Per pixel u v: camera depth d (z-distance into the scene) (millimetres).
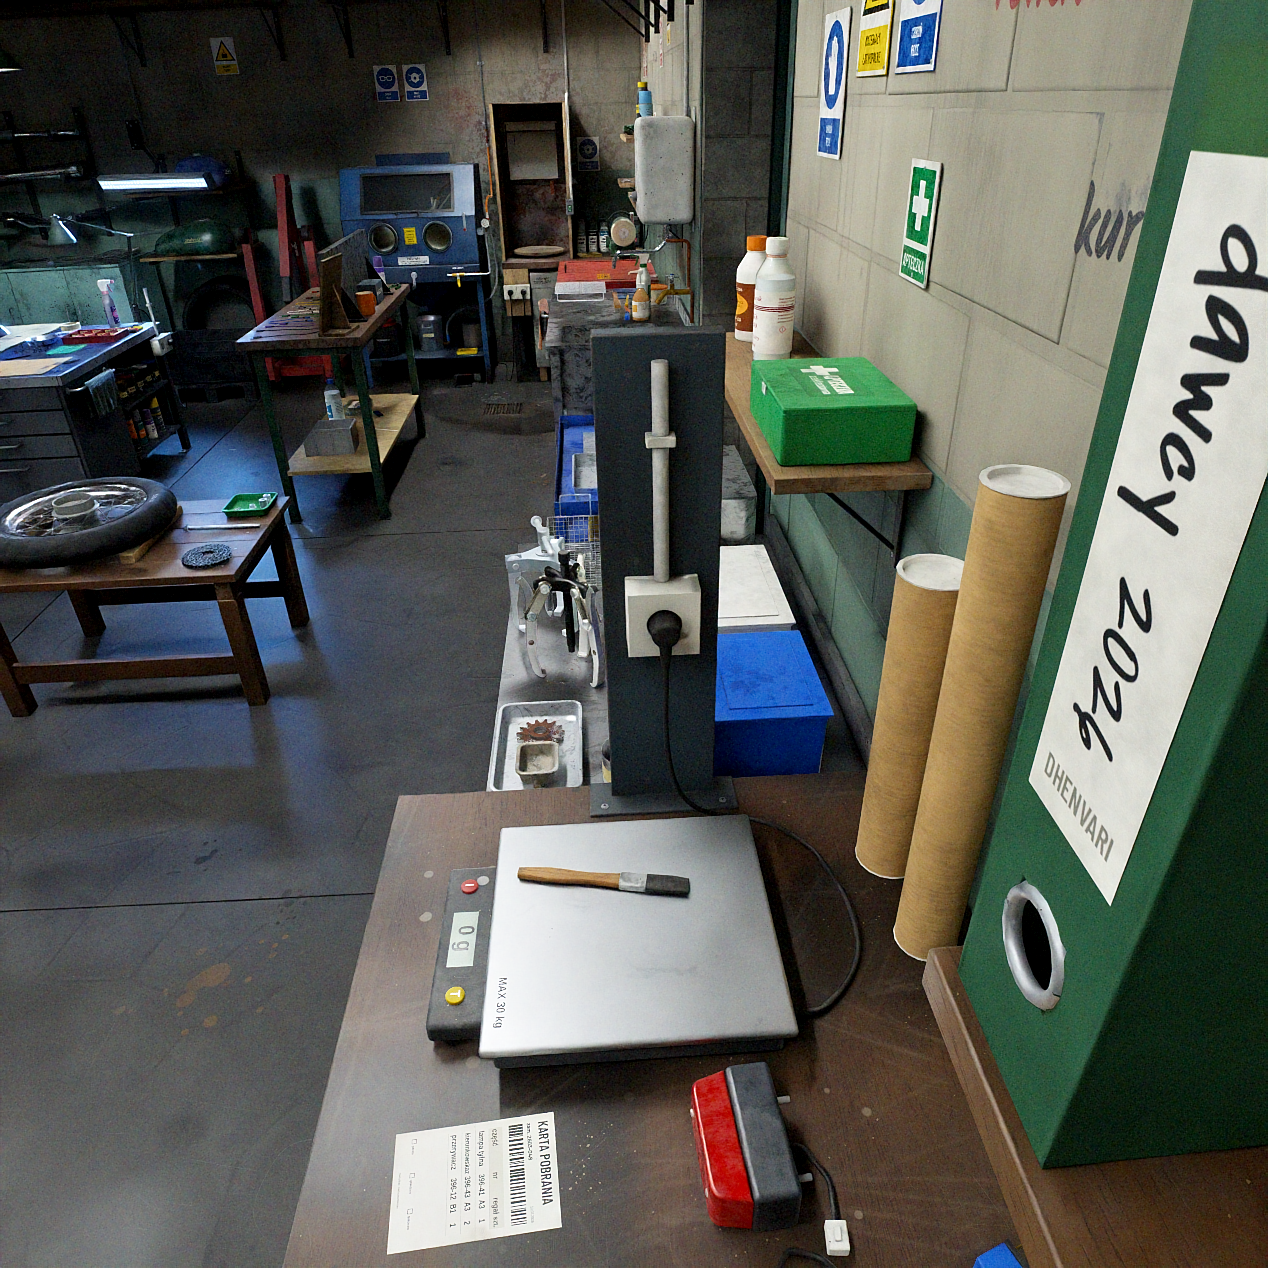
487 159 6043
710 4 2834
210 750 2746
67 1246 1529
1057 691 250
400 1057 894
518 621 1747
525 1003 884
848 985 958
